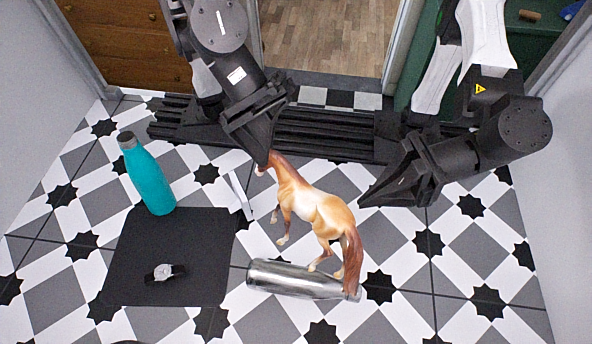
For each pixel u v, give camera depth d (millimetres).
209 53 351
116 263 772
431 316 720
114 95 1051
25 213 845
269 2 3003
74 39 911
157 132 951
